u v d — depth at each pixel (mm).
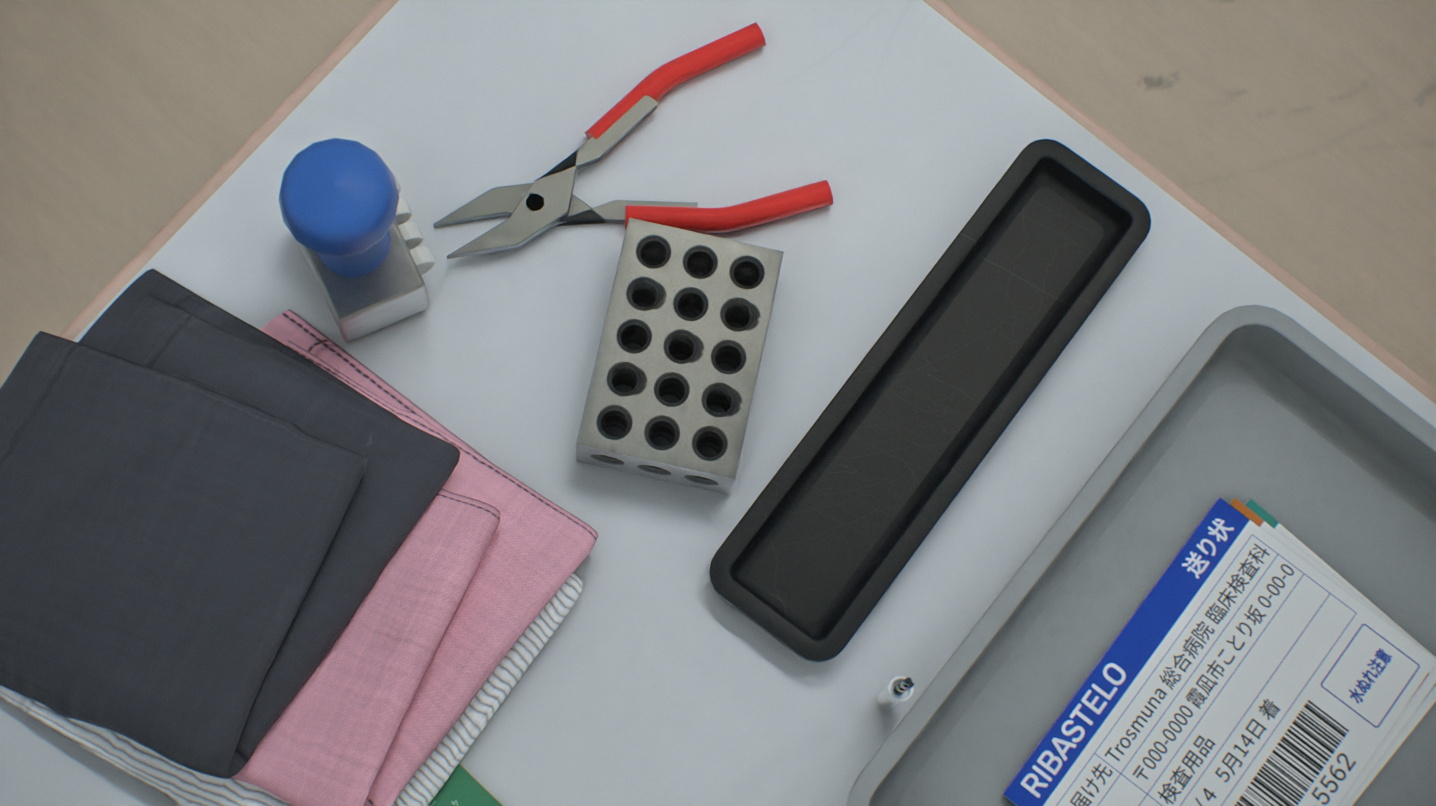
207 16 1597
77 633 665
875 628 706
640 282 706
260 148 735
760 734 696
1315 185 1608
